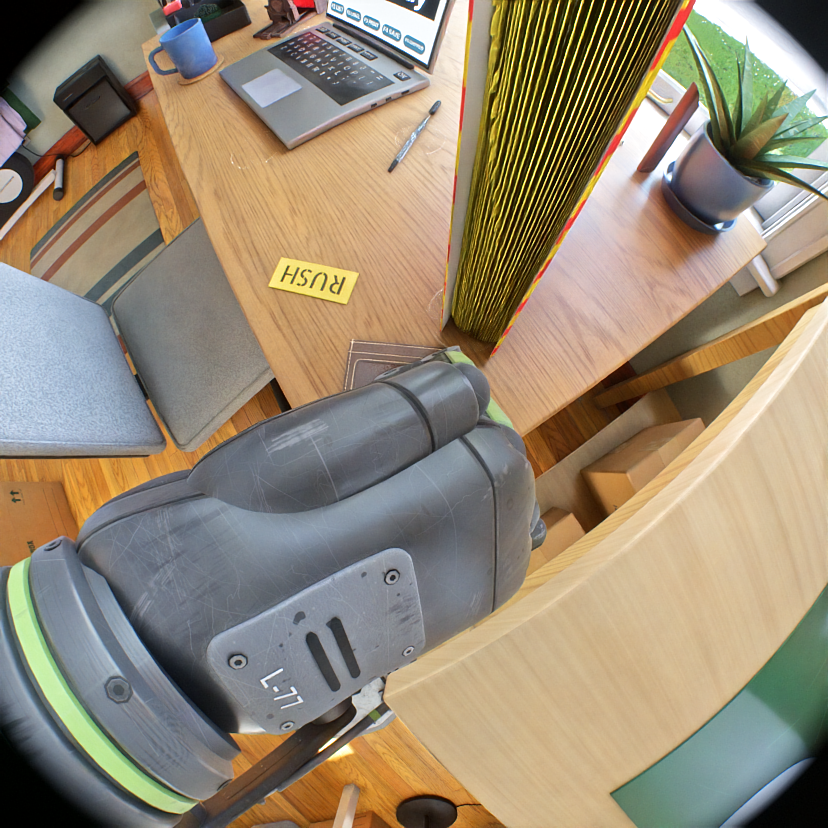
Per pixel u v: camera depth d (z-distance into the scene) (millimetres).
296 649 51
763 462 186
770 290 388
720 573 176
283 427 64
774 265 377
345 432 65
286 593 52
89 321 544
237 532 53
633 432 744
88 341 506
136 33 1020
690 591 176
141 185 1256
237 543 52
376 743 904
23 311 376
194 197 366
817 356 196
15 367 315
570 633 176
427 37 320
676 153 364
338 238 347
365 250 343
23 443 290
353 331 331
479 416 85
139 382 682
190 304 647
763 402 197
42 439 323
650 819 140
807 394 191
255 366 622
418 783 871
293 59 389
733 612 171
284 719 51
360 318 332
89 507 1040
